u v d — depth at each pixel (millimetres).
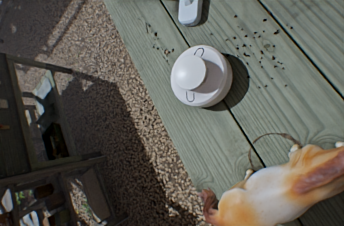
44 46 2253
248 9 295
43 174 1159
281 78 269
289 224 259
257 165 283
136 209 1402
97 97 1689
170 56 371
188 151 345
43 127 1718
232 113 317
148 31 401
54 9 2135
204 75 268
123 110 1503
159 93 384
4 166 1070
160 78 383
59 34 2060
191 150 342
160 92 382
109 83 1594
